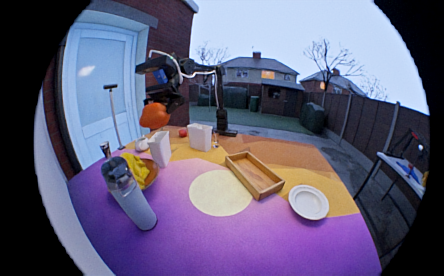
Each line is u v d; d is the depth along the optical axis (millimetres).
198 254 234
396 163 463
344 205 351
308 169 637
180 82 342
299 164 689
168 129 1184
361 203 831
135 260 155
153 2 549
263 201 437
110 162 186
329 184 498
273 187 445
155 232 267
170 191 448
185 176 550
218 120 1040
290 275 164
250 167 637
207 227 324
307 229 297
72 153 324
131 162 380
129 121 1107
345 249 174
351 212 304
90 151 629
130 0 306
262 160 727
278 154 805
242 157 712
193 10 1212
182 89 1744
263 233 308
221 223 343
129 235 221
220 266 207
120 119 972
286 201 430
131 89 1016
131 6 370
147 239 235
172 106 296
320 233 269
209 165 653
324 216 299
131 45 782
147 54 895
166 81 306
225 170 621
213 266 205
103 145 515
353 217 278
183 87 1757
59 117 197
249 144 936
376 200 915
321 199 384
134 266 137
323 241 237
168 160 648
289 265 194
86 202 232
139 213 227
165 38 1034
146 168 487
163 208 363
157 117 271
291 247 248
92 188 314
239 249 259
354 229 227
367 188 1233
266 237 293
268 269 194
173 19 981
